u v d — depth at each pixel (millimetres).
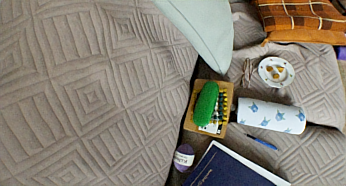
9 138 111
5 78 116
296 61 363
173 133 427
